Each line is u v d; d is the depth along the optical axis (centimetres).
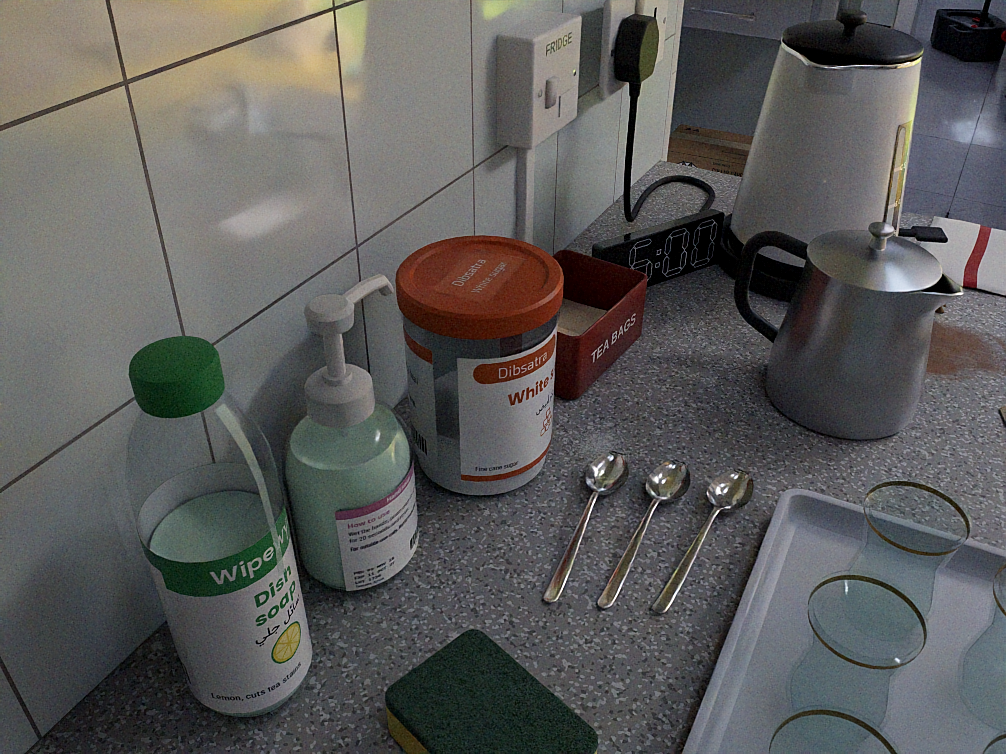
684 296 83.9
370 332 63.7
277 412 56.7
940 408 70.3
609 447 66.2
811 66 72.7
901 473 64.0
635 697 49.0
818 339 64.7
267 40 46.7
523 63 67.5
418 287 55.4
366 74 54.9
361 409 49.2
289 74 48.9
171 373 36.3
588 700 48.8
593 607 54.0
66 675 46.8
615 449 66.0
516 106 69.7
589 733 43.6
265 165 49.4
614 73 81.1
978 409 70.2
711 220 85.2
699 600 54.5
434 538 58.6
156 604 51.6
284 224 52.2
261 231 50.6
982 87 424.5
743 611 51.3
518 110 69.8
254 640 43.4
